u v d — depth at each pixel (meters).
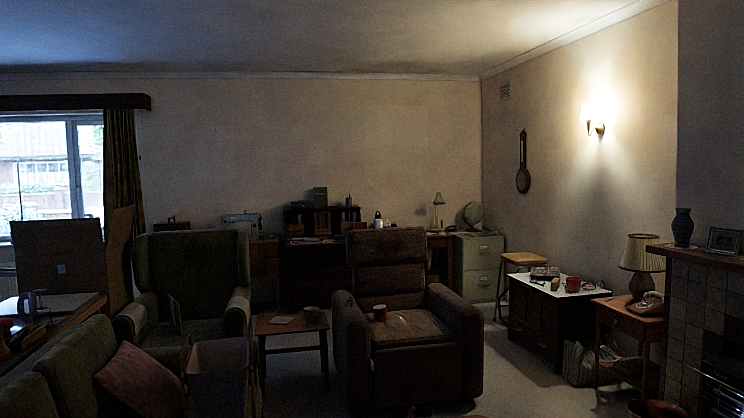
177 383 2.001
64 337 1.851
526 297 3.556
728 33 2.026
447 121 5.324
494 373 3.226
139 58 4.072
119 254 3.009
